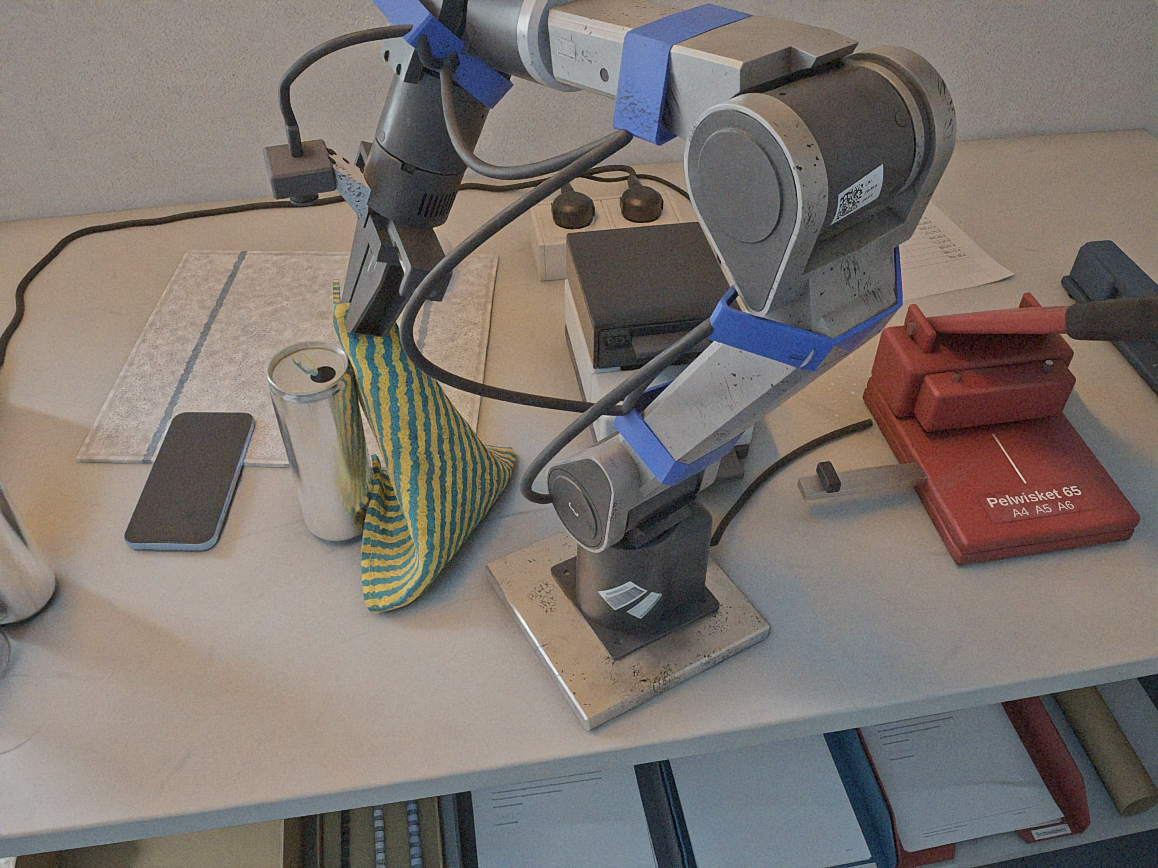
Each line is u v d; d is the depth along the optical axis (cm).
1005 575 75.7
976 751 131.3
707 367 47.7
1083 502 77.0
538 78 49.1
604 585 66.8
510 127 114.6
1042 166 120.9
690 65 39.6
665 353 42.7
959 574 75.8
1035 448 81.3
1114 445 85.9
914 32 114.9
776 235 37.3
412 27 50.8
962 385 79.3
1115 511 76.4
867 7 111.9
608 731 66.2
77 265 104.4
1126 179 119.0
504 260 105.2
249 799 62.5
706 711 67.3
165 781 63.3
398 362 68.5
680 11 44.5
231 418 86.0
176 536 76.7
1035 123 126.3
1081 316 61.3
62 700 67.3
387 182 58.8
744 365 45.4
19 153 106.3
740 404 46.9
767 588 74.8
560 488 62.0
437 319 97.2
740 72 37.6
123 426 86.2
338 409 68.6
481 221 110.6
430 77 54.9
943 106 38.8
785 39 39.2
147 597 73.7
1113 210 113.8
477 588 74.6
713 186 38.7
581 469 58.8
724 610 71.4
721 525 76.3
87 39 99.6
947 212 112.9
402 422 68.8
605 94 46.1
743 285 40.0
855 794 127.2
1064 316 63.9
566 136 116.6
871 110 37.3
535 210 104.3
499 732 66.1
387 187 58.9
